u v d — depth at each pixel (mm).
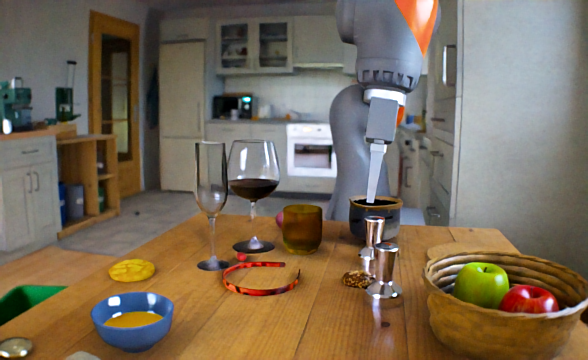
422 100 5102
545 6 1209
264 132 4925
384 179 1350
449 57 1496
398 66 613
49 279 2398
